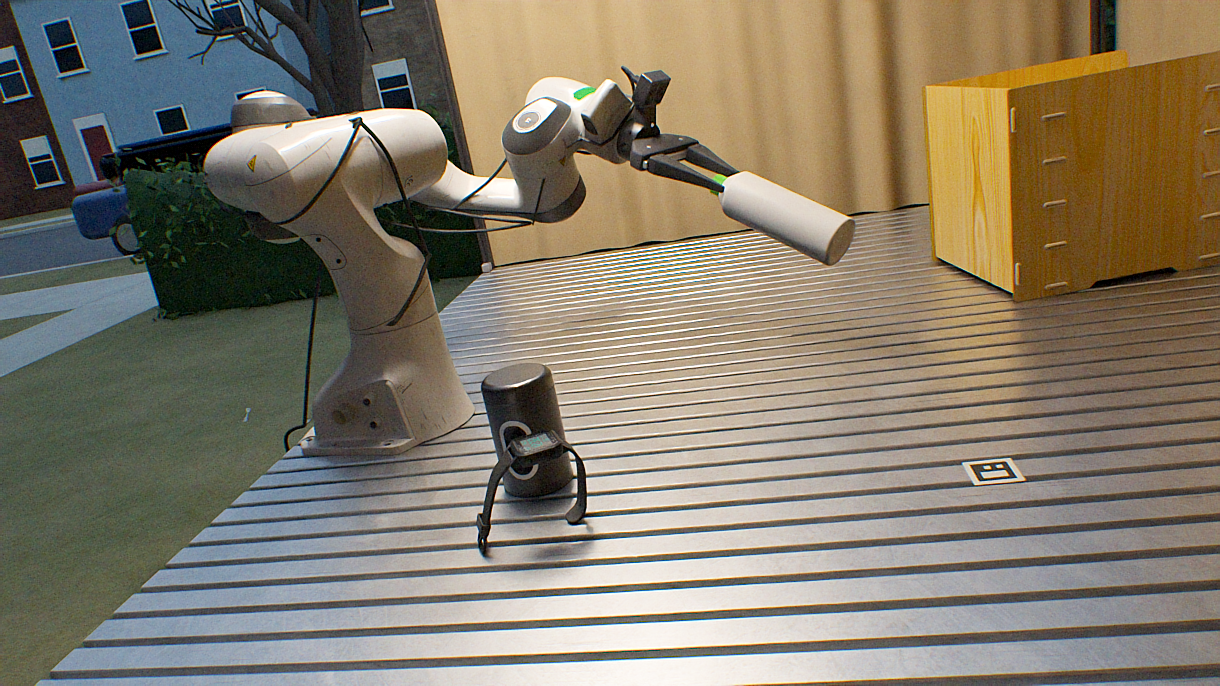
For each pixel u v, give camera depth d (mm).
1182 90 1036
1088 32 1617
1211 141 1057
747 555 690
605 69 1771
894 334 1089
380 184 965
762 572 654
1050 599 574
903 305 1181
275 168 882
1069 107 1036
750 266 1533
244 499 962
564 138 1205
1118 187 1070
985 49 1647
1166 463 691
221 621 726
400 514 857
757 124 1762
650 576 676
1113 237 1090
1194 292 1030
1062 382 866
